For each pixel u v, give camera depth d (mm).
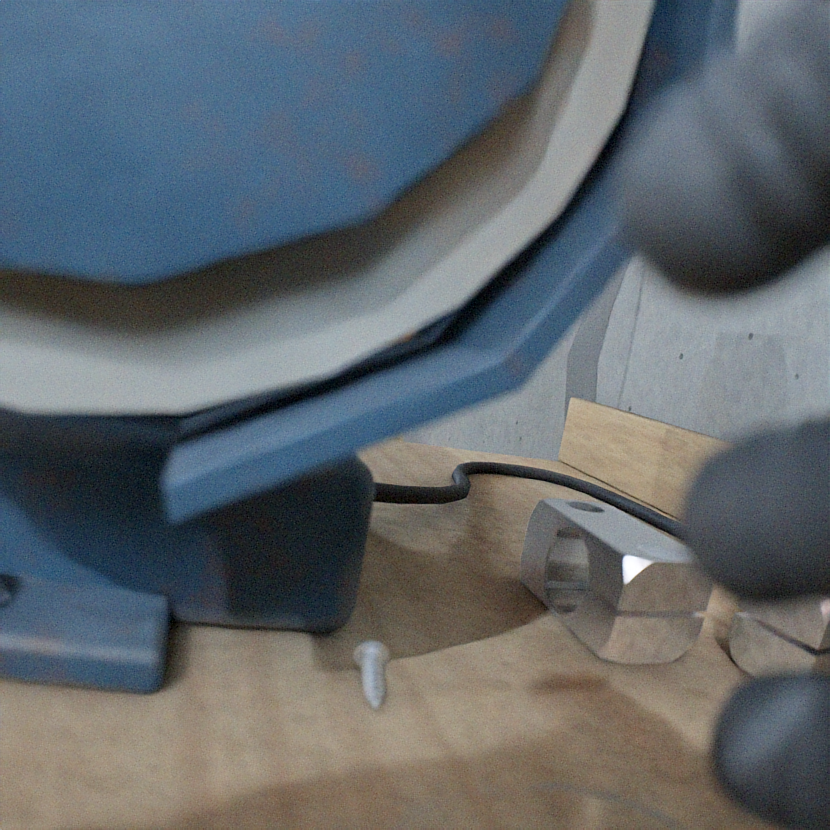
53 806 84
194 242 70
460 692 146
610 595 174
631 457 426
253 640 152
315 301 86
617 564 174
